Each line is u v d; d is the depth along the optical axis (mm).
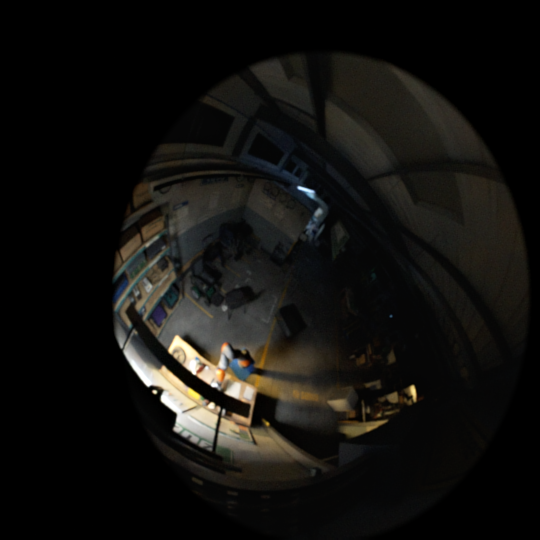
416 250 2297
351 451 360
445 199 572
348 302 5615
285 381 2567
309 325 4227
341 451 394
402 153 649
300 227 3858
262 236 4020
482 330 532
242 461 268
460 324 1259
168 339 878
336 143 1392
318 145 1384
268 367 2475
